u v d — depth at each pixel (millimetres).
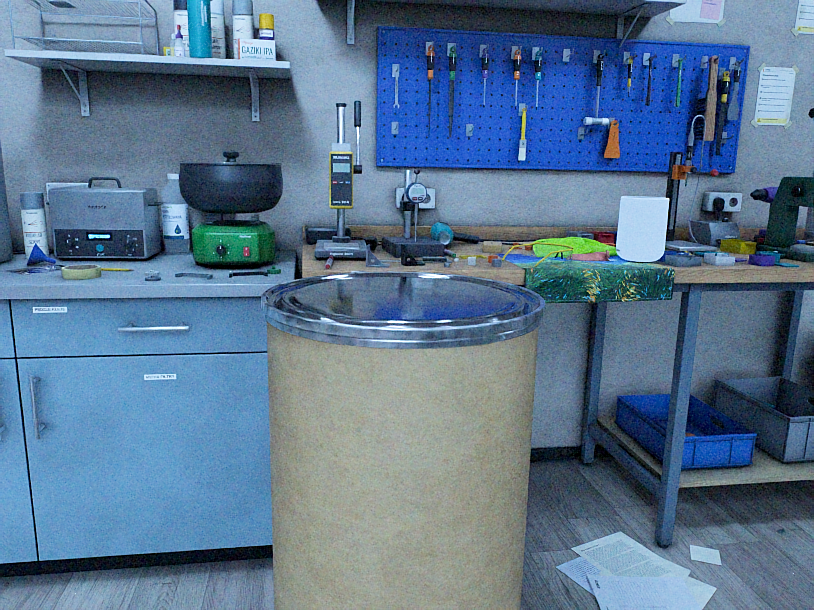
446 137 2312
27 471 1725
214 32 2032
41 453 1720
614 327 2589
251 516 1850
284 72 2042
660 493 2054
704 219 2551
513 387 1204
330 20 2186
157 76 2140
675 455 1995
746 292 2648
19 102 2094
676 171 2267
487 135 2333
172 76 2147
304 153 2264
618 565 1967
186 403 1752
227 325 1724
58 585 1827
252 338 1742
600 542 2088
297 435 1206
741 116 2464
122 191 1952
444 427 1135
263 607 1755
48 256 2042
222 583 1850
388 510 1157
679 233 2521
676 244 2260
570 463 2642
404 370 1102
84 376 1695
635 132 2416
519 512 1310
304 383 1170
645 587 1866
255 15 2147
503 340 1152
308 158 2270
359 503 1163
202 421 1769
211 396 1758
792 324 2630
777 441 2247
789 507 2333
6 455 1707
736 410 2447
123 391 1719
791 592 1863
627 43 2341
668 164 2463
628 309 2582
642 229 1848
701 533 2155
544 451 2651
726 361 2702
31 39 1875
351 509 1171
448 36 2240
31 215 1983
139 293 1645
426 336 1082
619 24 2330
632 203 1852
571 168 2404
